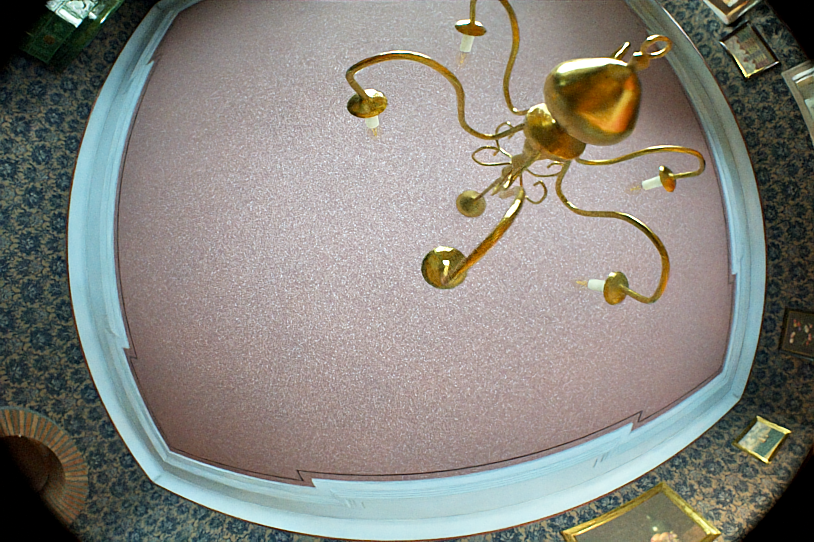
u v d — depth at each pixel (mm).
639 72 993
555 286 993
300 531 848
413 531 913
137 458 855
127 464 722
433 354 993
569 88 212
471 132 411
